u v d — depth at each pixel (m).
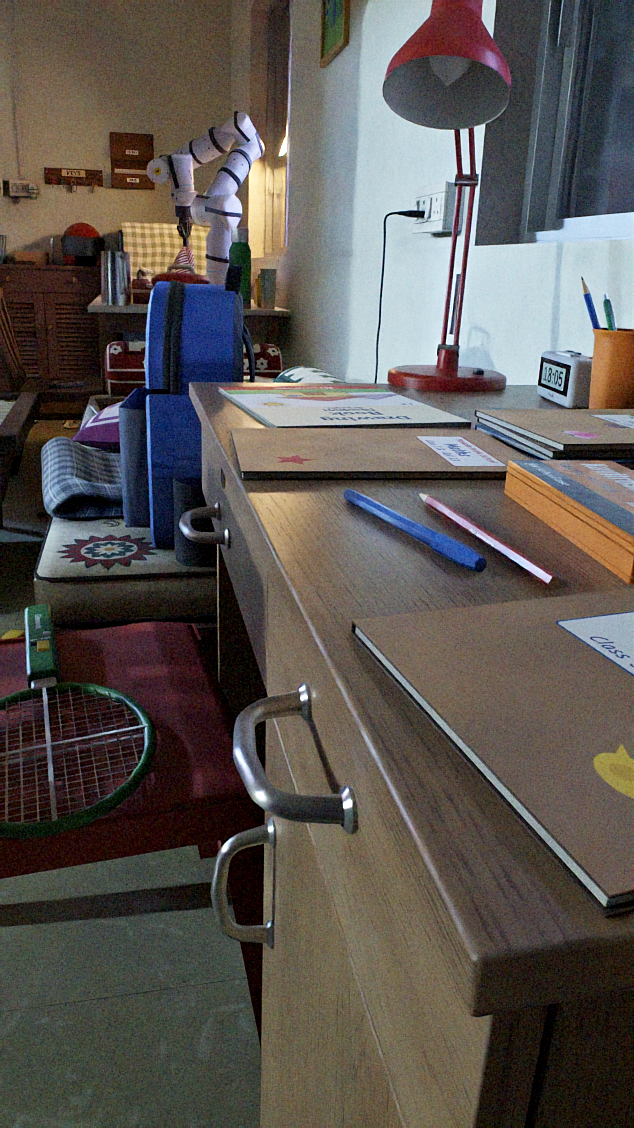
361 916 0.345
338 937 0.391
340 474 0.602
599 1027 0.224
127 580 1.241
